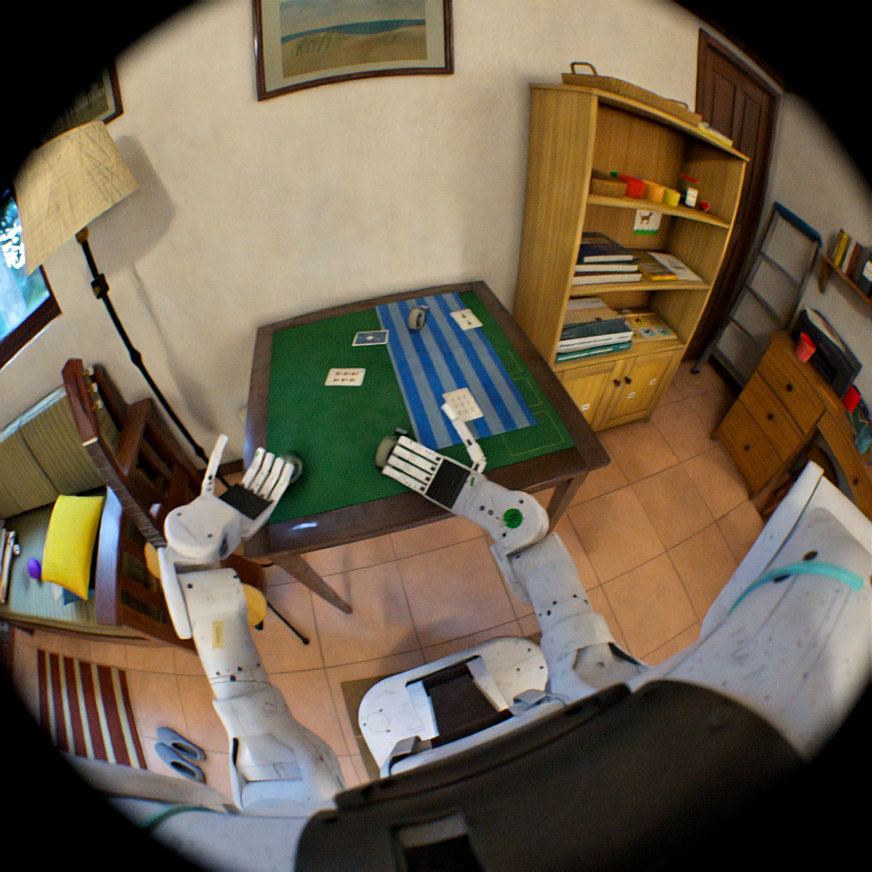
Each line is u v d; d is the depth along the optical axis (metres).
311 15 0.358
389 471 0.652
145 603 0.879
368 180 0.860
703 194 0.908
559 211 0.853
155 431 1.137
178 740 0.730
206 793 0.093
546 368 0.922
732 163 0.681
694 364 2.047
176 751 0.718
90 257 0.490
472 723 0.391
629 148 0.867
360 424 0.818
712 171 0.798
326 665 1.091
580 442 0.775
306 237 0.939
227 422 1.372
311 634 1.162
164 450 1.218
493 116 0.771
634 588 1.229
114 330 0.867
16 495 0.774
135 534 0.968
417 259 1.109
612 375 1.340
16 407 0.751
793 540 0.103
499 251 1.160
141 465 1.266
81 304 0.720
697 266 1.114
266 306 1.066
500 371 0.913
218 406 1.296
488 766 0.075
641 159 0.905
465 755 0.093
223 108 0.523
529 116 0.781
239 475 1.593
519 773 0.062
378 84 0.625
